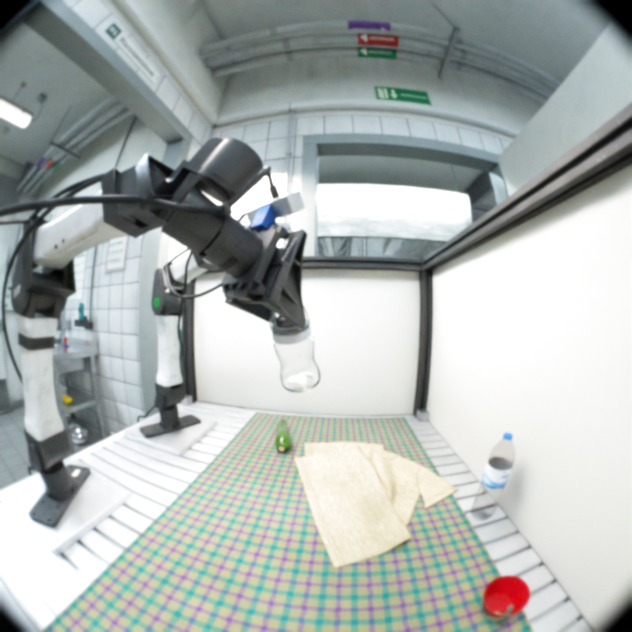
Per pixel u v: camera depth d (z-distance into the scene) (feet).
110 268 3.879
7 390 3.786
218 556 0.752
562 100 0.921
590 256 0.540
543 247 0.856
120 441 1.604
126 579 0.412
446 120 3.038
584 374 0.581
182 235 0.669
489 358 1.430
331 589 0.614
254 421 2.548
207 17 1.846
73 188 0.528
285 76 3.401
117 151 3.977
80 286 4.044
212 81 3.011
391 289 2.768
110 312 3.891
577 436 0.545
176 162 2.817
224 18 2.038
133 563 0.523
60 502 0.580
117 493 0.925
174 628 0.270
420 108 2.972
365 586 0.617
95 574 0.340
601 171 0.334
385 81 3.154
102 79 1.102
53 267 0.703
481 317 1.565
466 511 1.004
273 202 0.910
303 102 3.229
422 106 2.965
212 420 2.342
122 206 0.600
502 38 1.526
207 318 3.002
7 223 0.342
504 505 0.894
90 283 4.001
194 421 2.186
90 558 0.410
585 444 0.483
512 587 0.329
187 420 2.183
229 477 1.474
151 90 1.769
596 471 0.367
